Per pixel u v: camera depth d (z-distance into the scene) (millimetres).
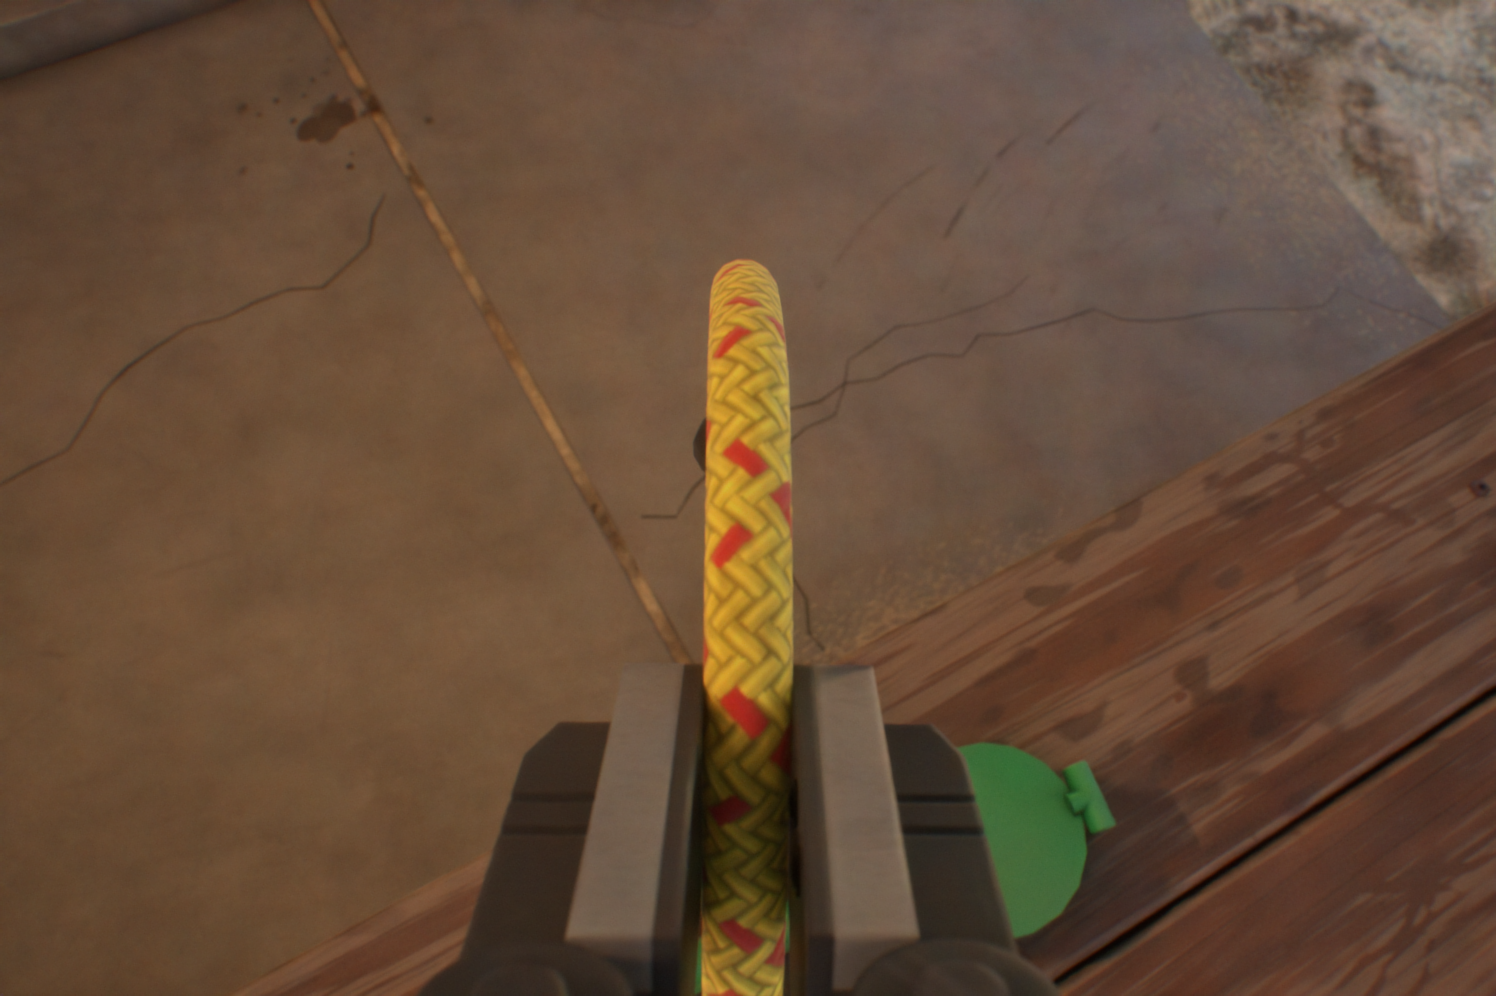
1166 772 479
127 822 1285
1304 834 474
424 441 1482
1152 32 1844
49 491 1416
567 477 1481
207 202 1585
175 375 1487
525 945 72
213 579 1394
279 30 1702
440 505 1452
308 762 1325
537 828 91
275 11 1714
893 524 1495
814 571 1462
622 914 77
